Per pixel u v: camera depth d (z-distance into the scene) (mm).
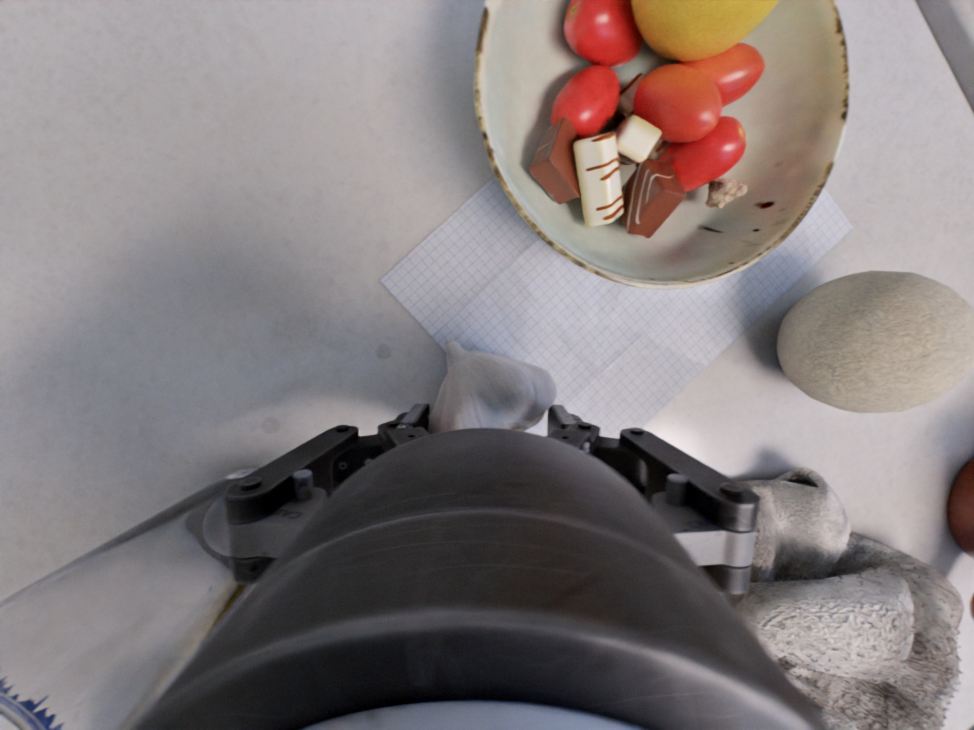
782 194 180
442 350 218
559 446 63
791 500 223
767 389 238
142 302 202
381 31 204
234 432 211
